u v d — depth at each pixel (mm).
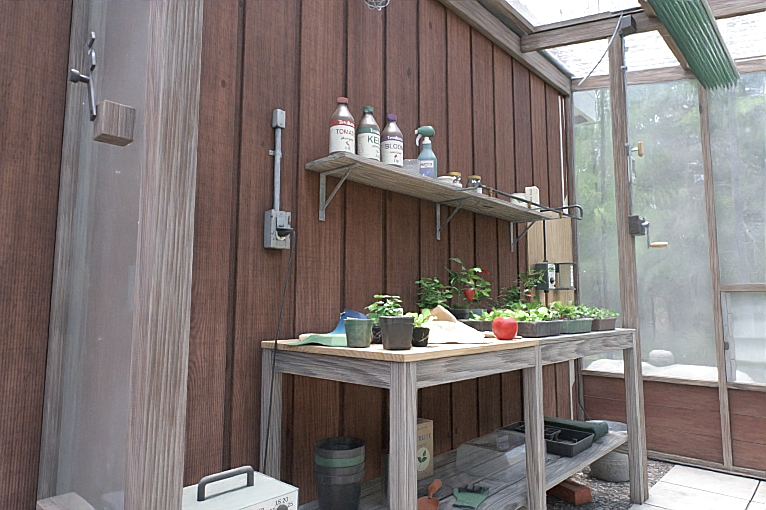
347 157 1572
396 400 1118
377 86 2017
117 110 832
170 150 792
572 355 1800
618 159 2478
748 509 2197
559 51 3471
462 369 1281
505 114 2813
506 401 2591
